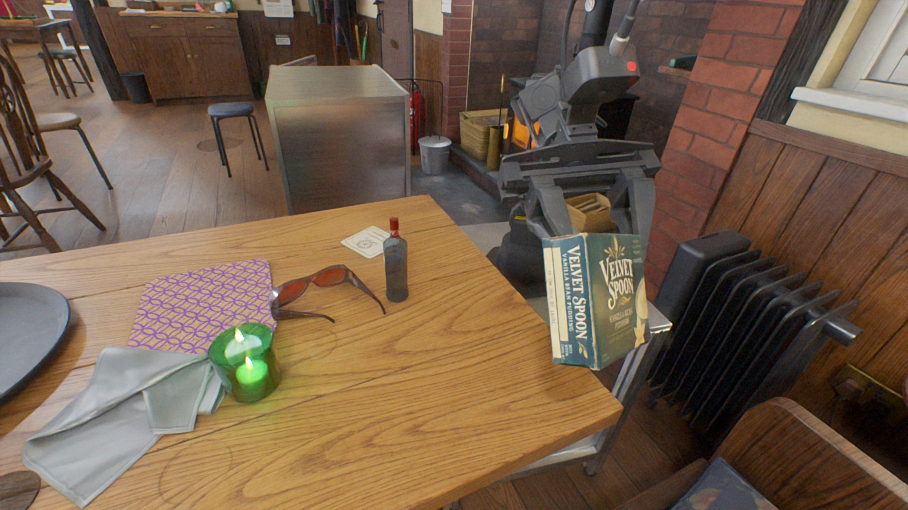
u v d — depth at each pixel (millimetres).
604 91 316
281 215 2404
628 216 370
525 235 895
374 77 1568
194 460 442
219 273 718
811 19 999
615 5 2374
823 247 1079
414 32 3340
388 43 4035
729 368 1063
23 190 2540
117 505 401
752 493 600
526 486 1136
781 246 1171
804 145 1064
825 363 1129
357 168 1421
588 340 251
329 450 458
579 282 254
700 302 1147
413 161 3250
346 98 1266
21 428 465
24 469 427
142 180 2737
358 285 696
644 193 344
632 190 346
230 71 4394
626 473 1178
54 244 1773
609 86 311
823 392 1147
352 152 1384
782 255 1174
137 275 711
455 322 643
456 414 503
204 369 530
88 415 470
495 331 630
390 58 4071
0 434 458
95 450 446
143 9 4010
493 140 2696
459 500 1097
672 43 2103
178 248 787
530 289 891
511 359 583
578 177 364
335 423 486
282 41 4814
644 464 1203
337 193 1447
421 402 516
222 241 815
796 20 1025
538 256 875
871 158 951
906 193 917
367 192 1484
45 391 507
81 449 446
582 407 520
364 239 840
